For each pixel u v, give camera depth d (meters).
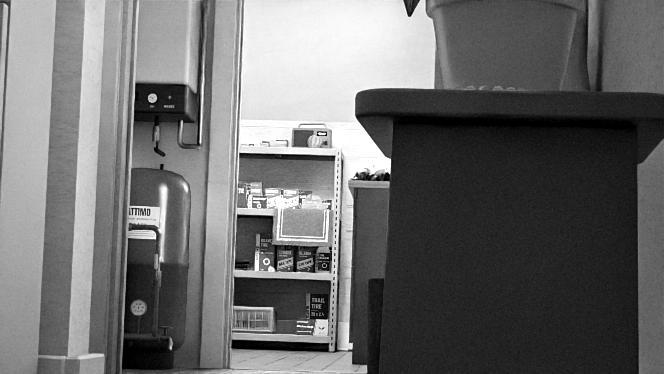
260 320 9.462
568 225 1.150
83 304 1.922
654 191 1.778
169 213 5.974
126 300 5.902
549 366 1.142
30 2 1.713
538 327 1.146
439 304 1.156
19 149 1.685
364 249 7.435
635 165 1.148
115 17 3.849
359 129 9.904
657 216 1.752
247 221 9.890
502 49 1.256
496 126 1.163
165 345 5.950
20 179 1.693
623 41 2.077
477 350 1.150
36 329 1.789
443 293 1.157
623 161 1.149
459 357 1.151
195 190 6.342
